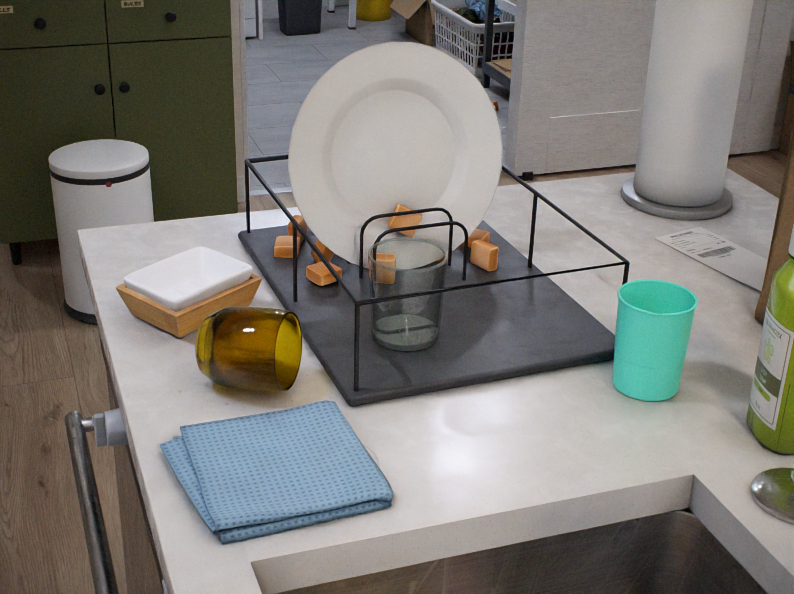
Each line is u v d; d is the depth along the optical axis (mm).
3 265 3490
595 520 1015
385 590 970
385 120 1330
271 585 926
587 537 1023
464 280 1342
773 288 1035
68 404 2810
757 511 985
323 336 1213
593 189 1647
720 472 1035
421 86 1330
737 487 1015
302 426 1060
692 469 1038
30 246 3617
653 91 1529
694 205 1562
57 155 3098
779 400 1040
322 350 1187
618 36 4149
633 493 1016
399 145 1343
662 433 1088
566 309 1284
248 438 1040
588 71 4169
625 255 1447
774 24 4337
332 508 952
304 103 1277
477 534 976
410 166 1353
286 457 1016
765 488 1003
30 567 2278
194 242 1446
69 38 3221
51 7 3171
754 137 4529
